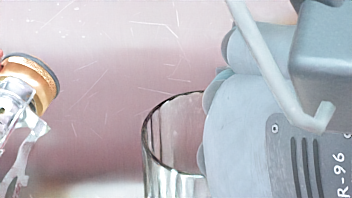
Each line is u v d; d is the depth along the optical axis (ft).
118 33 2.496
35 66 2.060
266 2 2.579
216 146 1.155
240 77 1.145
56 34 2.498
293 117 0.645
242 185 1.125
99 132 2.235
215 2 2.584
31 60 2.065
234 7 0.636
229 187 1.146
